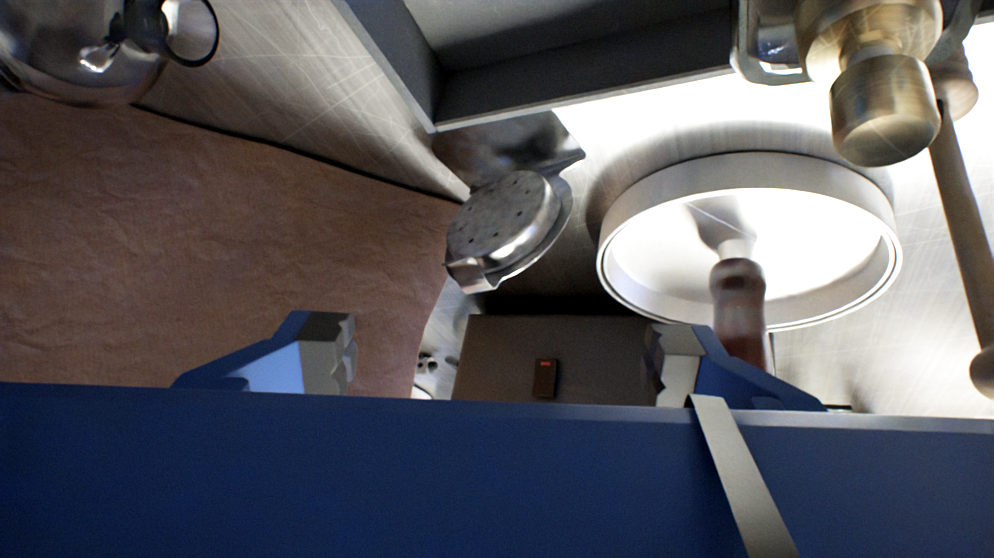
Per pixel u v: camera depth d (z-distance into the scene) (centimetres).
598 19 18.0
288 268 24.4
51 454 8.2
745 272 25.1
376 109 23.8
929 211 23.5
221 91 24.4
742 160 22.1
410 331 24.4
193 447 8.4
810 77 9.7
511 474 8.1
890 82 8.0
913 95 7.8
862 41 8.8
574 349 34.2
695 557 7.0
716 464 7.8
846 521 7.5
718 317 25.0
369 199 27.2
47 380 20.6
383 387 23.1
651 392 13.9
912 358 34.7
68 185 23.2
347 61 21.8
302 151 27.1
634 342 33.2
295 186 26.4
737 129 21.5
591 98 17.5
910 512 7.7
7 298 21.3
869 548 7.2
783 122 20.8
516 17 18.5
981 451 8.8
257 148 26.5
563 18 18.2
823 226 24.7
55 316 21.5
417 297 25.2
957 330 31.1
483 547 7.0
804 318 29.3
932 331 31.6
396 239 26.2
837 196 21.2
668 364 13.1
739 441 8.5
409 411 9.3
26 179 23.1
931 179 22.0
